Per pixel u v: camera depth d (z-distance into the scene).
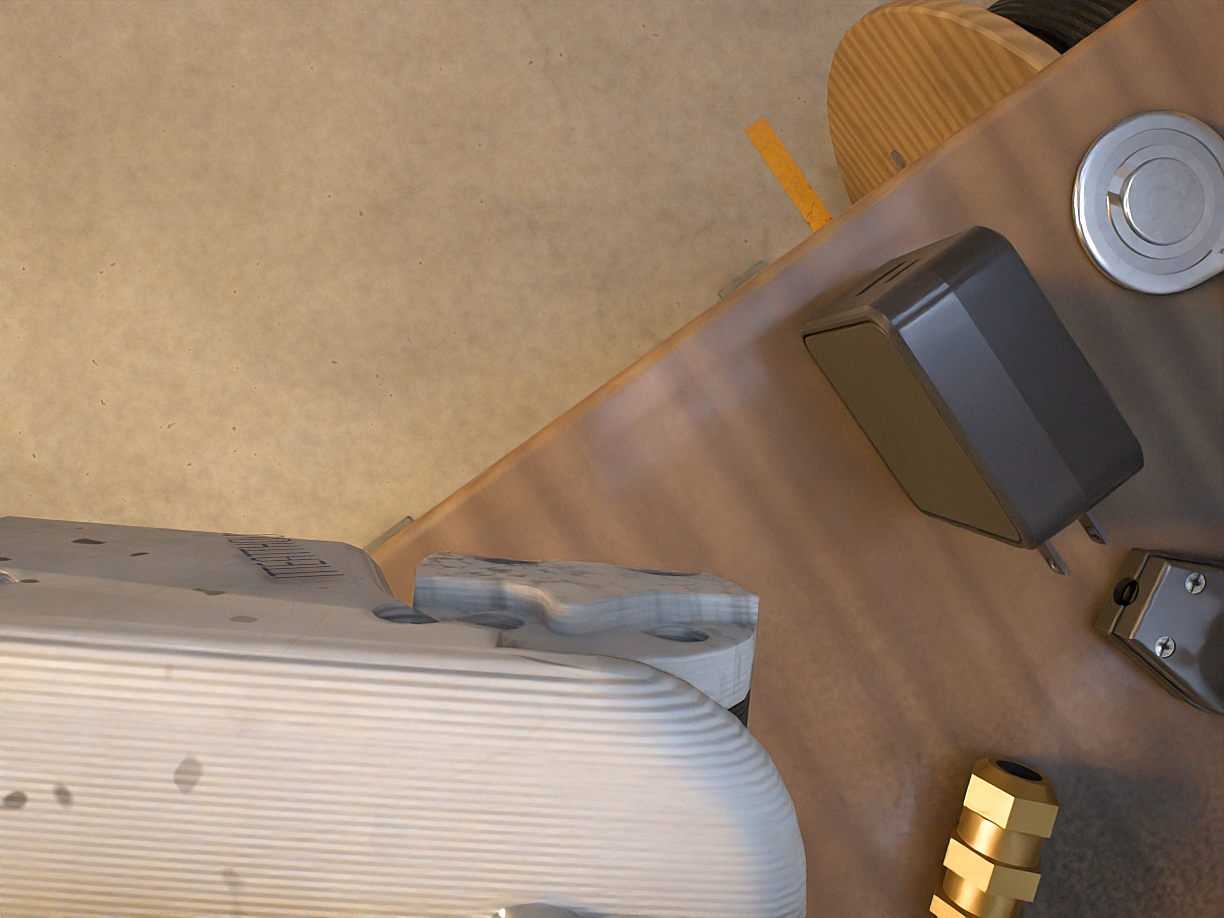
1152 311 0.256
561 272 1.084
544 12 1.060
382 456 1.088
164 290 1.059
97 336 1.059
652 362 0.250
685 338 0.250
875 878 0.264
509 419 1.094
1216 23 0.251
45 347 1.056
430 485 1.094
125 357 1.063
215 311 1.065
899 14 0.735
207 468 1.078
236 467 1.080
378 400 1.083
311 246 1.065
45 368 1.058
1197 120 0.249
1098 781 0.266
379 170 1.063
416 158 1.065
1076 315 0.255
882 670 0.259
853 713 0.260
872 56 0.815
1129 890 0.269
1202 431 0.260
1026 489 0.187
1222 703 0.246
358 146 1.060
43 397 1.061
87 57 1.034
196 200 1.054
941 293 0.183
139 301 1.059
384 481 1.091
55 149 1.040
